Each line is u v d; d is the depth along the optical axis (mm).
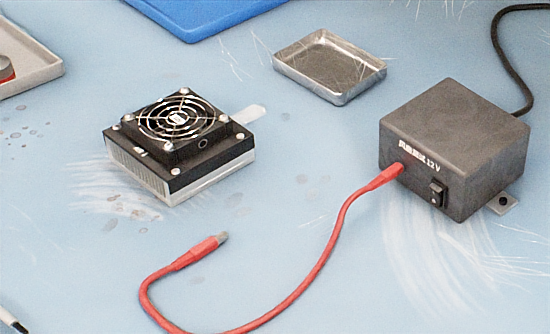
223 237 723
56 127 802
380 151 791
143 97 843
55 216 728
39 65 855
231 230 736
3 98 818
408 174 780
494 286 724
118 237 719
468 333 687
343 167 805
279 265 715
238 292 692
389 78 909
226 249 721
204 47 910
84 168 770
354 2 1003
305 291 699
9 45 871
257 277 704
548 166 839
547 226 781
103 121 814
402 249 742
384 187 792
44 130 798
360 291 705
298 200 769
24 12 916
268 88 874
